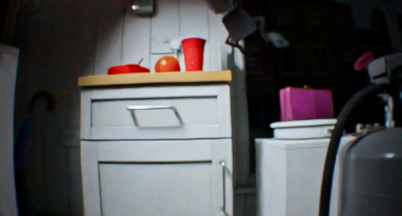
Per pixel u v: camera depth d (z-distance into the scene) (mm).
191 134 640
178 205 628
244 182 1070
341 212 281
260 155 783
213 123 651
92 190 623
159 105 656
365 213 232
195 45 672
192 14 1116
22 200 924
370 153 238
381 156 222
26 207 1019
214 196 623
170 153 635
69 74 1086
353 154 265
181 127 642
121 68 718
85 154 634
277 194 568
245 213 1023
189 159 633
